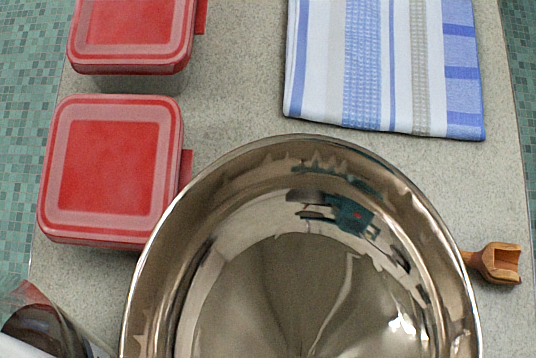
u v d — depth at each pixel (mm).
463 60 564
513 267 501
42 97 1629
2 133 1593
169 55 504
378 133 558
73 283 513
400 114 548
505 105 567
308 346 387
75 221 453
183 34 511
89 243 453
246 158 364
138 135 482
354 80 563
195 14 532
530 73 1626
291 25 576
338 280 387
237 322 381
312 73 563
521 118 1573
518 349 480
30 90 1640
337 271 387
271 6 612
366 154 358
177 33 513
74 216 458
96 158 476
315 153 368
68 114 490
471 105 549
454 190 536
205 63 589
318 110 550
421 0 593
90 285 512
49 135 480
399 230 368
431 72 568
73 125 487
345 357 378
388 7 593
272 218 389
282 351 386
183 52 505
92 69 509
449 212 528
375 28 583
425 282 359
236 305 383
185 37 510
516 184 536
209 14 610
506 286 501
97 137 483
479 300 498
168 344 356
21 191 1527
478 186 536
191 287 372
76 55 508
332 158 368
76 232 449
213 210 372
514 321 489
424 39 577
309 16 585
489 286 502
